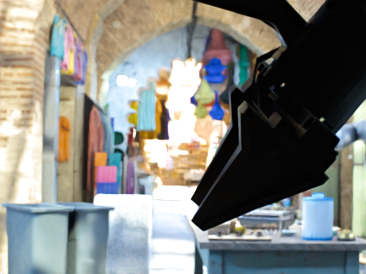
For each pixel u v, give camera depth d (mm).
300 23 431
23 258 4189
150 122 18856
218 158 476
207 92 15856
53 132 8068
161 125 20460
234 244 3362
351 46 407
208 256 3419
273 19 418
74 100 11425
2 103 7353
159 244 10252
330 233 3490
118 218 6082
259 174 418
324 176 389
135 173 12699
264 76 415
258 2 408
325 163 387
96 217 4312
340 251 3438
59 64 8388
